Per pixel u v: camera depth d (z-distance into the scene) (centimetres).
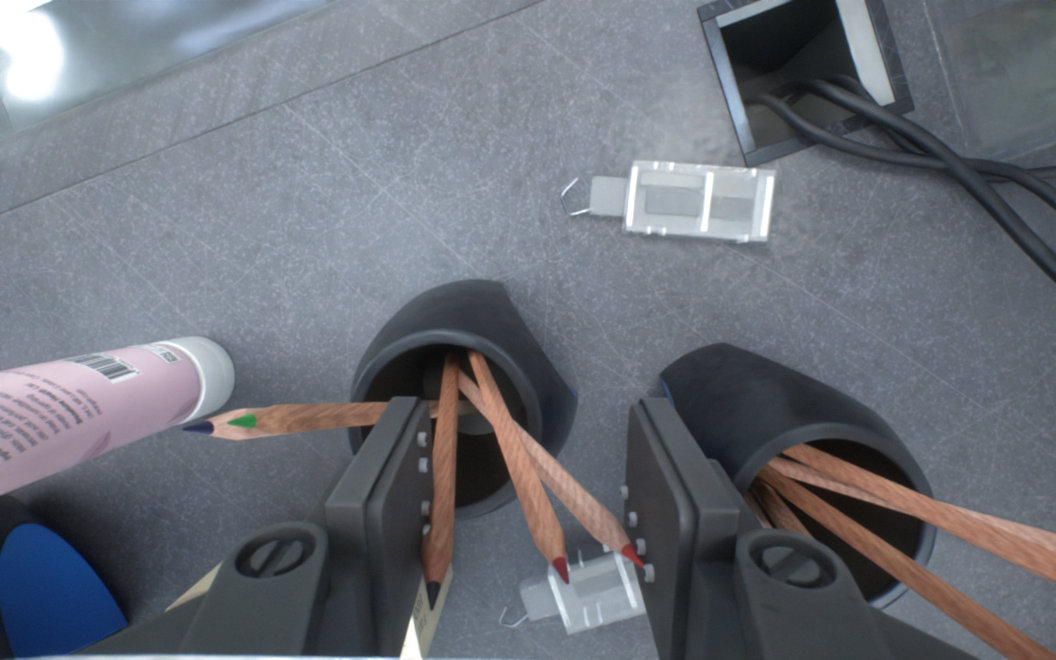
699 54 21.8
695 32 21.7
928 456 22.3
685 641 7.6
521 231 22.8
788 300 22.2
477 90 22.5
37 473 14.3
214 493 24.7
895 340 22.0
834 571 6.2
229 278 23.9
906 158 20.3
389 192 23.1
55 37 126.7
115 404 17.3
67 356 24.8
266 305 23.9
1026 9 20.8
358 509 7.1
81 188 24.1
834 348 22.2
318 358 23.9
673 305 22.6
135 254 24.2
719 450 16.3
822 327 22.2
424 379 22.9
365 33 22.7
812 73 42.4
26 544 22.2
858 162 21.6
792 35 38.5
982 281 21.6
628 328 22.8
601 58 22.1
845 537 14.3
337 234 23.4
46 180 24.2
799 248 22.0
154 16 124.6
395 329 16.7
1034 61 20.9
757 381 17.6
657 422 9.4
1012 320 21.6
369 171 23.1
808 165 21.8
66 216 24.3
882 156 20.3
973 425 22.0
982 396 21.9
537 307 23.0
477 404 18.3
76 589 23.2
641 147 22.2
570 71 22.2
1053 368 21.6
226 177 23.6
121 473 25.0
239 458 24.5
